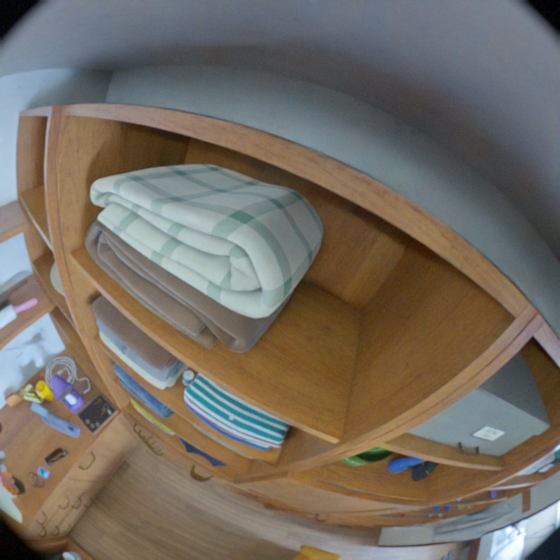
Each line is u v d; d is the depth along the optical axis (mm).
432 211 419
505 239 365
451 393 168
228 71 407
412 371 231
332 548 956
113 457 919
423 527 812
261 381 324
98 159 307
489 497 329
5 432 296
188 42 241
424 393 187
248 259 257
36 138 347
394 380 258
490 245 389
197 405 425
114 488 883
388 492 372
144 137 382
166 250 271
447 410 228
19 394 522
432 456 242
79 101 432
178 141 486
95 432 684
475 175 342
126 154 366
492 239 381
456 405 219
